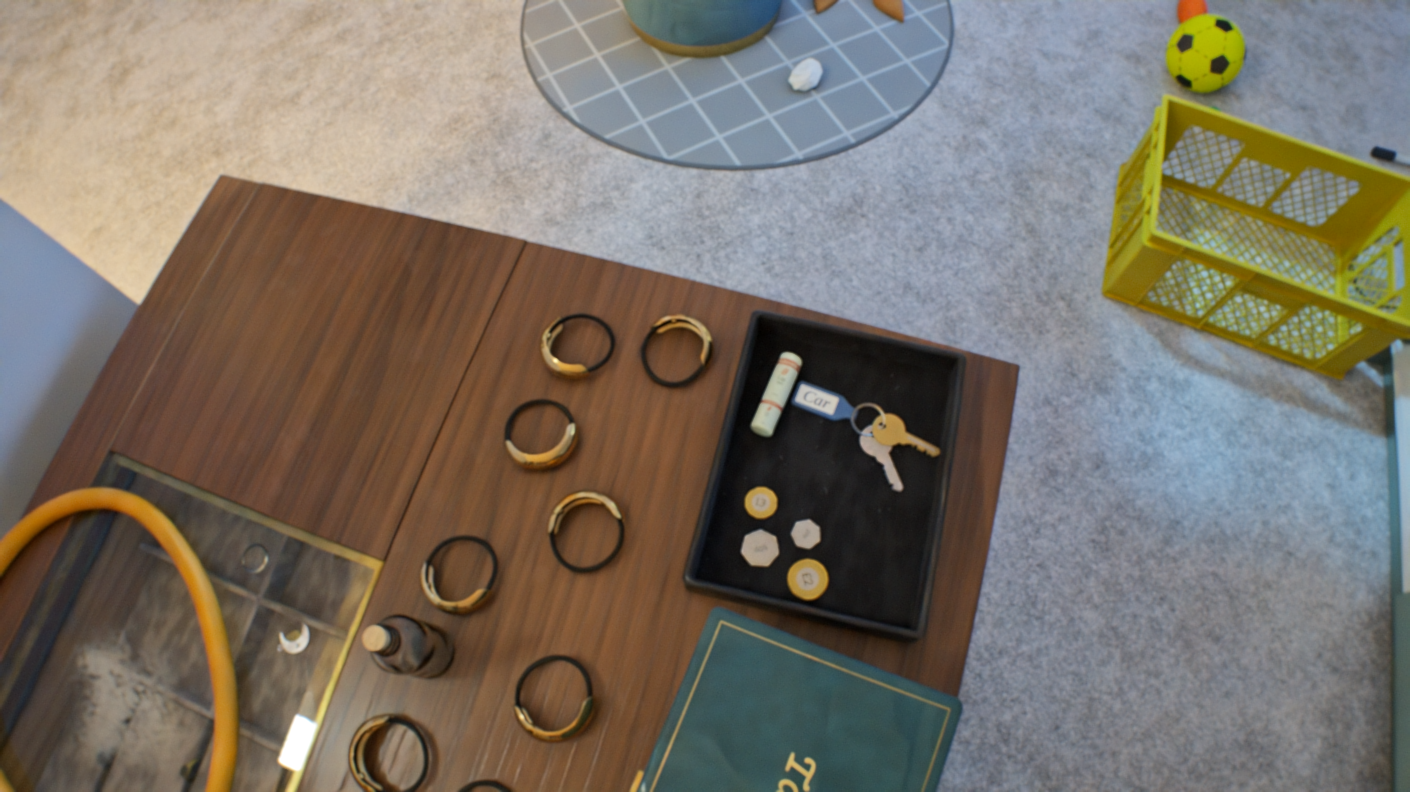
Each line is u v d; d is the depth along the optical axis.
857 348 0.614
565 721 0.526
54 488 0.612
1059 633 1.375
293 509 0.595
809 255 1.710
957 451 0.588
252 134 1.957
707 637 0.454
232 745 0.513
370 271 0.678
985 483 0.577
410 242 0.687
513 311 0.653
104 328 0.746
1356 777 1.232
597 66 1.958
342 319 0.660
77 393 0.731
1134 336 1.599
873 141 1.827
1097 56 1.920
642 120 1.876
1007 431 0.592
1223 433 1.504
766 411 0.585
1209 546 1.417
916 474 0.577
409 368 0.638
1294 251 1.659
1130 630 1.368
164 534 0.573
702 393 0.616
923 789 0.414
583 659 0.542
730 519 0.572
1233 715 1.293
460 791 0.503
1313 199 1.588
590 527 0.579
